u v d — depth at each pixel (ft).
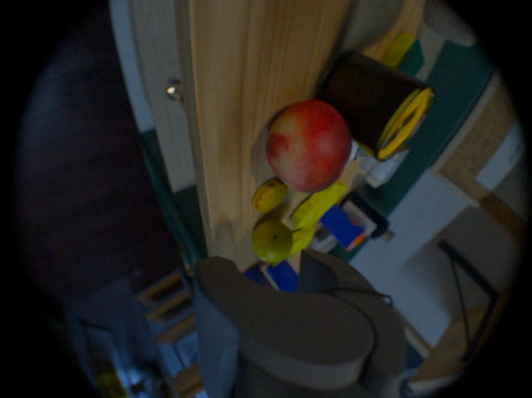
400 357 0.228
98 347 7.245
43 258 3.696
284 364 0.233
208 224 0.980
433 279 1.765
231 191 0.874
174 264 6.653
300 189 0.729
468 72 1.054
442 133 1.304
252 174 0.882
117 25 2.117
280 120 0.659
